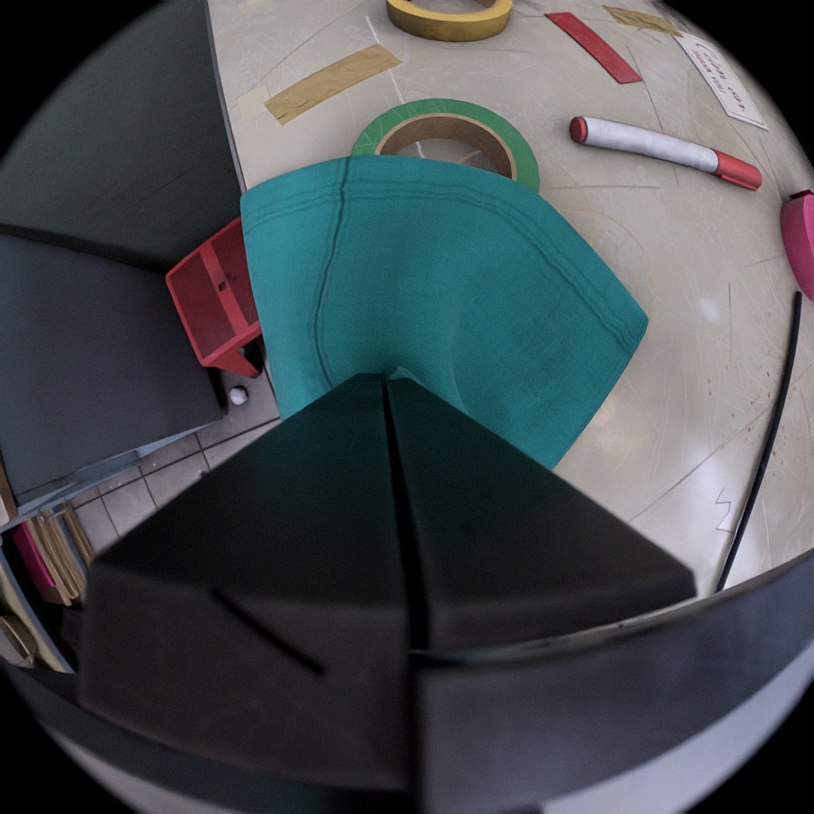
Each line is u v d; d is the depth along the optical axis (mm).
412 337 108
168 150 403
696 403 148
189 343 868
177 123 355
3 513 243
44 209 314
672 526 158
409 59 126
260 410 989
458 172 118
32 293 353
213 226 729
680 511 156
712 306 141
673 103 121
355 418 54
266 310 150
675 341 144
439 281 111
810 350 140
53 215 344
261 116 132
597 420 151
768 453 144
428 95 130
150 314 716
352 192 121
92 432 467
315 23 120
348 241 120
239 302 674
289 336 134
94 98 202
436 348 110
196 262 662
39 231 347
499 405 148
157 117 317
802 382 143
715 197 131
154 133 345
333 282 119
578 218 138
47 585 837
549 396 147
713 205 132
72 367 445
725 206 131
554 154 133
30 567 833
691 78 115
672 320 143
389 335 109
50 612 917
